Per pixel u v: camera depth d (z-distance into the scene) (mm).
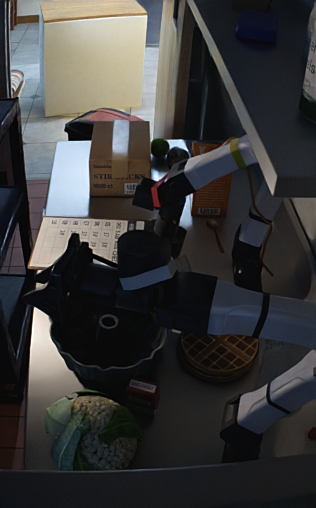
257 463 256
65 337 1170
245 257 1317
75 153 1800
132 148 1611
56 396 1070
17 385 1970
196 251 1484
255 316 743
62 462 880
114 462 898
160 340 1188
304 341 759
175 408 1093
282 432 1077
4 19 2443
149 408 1052
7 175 3074
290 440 1063
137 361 1172
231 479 247
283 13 1351
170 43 2200
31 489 225
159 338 1190
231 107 2283
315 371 794
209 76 2772
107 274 758
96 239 1462
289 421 1100
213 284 777
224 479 247
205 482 244
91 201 1601
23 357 2191
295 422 1099
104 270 763
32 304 792
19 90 3290
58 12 3529
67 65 3644
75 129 2842
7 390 1957
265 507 247
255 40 1121
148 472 244
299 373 834
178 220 1302
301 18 1334
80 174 1705
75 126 2845
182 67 1937
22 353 2023
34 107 3957
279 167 708
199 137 3112
